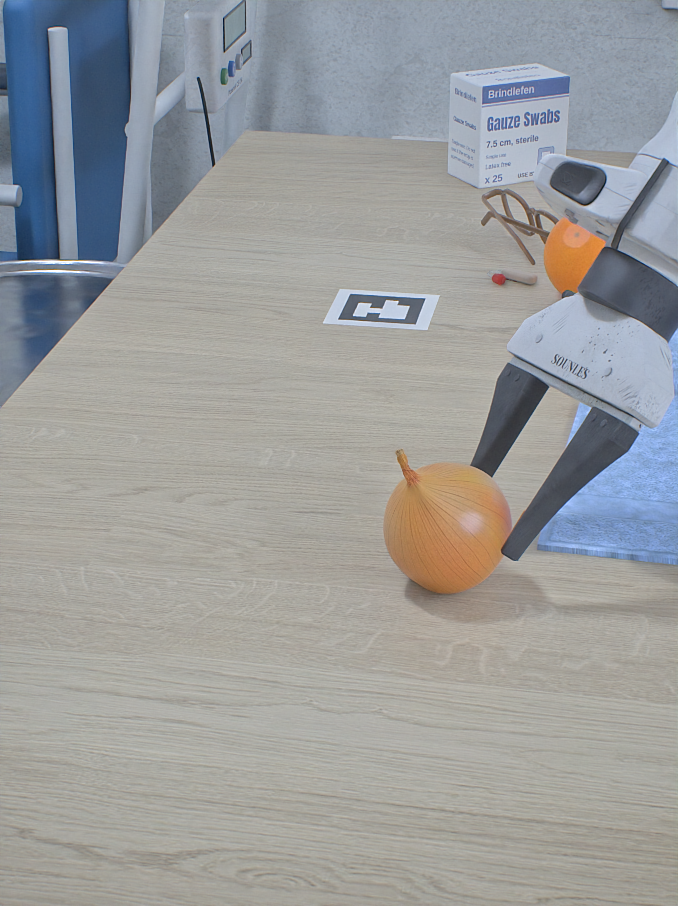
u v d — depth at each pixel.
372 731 1.066
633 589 1.214
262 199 1.932
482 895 0.937
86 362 1.544
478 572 1.179
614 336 1.178
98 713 1.080
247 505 1.316
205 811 0.998
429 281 1.721
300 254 1.783
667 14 2.454
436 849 0.970
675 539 1.267
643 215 1.169
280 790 1.015
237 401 1.476
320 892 0.938
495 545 1.175
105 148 2.370
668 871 0.956
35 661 1.130
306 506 1.315
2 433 1.419
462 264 1.762
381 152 2.086
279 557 1.249
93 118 2.313
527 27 2.490
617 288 1.179
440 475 1.176
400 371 1.532
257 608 1.189
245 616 1.180
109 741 1.055
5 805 1.001
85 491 1.333
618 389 1.151
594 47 2.485
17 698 1.094
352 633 1.162
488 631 1.166
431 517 1.164
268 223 1.864
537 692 1.104
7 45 2.094
